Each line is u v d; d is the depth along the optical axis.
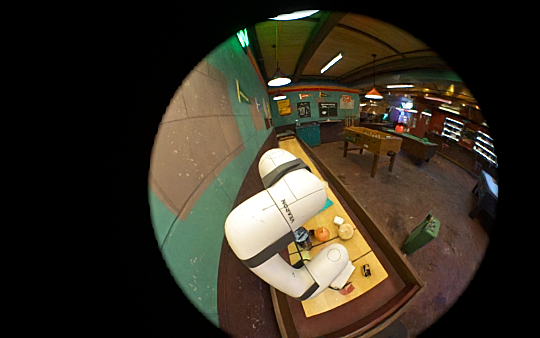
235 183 0.417
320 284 0.172
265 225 0.106
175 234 0.080
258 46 0.595
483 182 0.796
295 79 2.348
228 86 0.330
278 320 0.191
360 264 0.400
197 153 0.188
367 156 3.210
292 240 0.130
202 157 0.212
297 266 0.221
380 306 0.268
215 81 0.206
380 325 0.158
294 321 0.240
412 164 2.757
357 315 0.255
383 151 1.831
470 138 2.300
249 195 0.546
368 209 1.567
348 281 0.346
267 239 0.107
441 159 3.273
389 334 0.297
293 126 3.652
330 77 2.709
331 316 0.264
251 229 0.097
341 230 0.495
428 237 0.676
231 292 0.153
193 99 0.125
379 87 3.304
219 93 0.264
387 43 0.627
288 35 0.584
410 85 2.015
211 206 0.228
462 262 0.521
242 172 0.516
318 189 0.152
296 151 1.625
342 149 3.788
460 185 1.758
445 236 0.930
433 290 0.488
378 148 1.789
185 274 0.063
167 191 0.081
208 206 0.215
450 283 0.431
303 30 0.527
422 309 0.383
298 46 0.906
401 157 3.179
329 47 1.003
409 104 5.561
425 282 0.603
